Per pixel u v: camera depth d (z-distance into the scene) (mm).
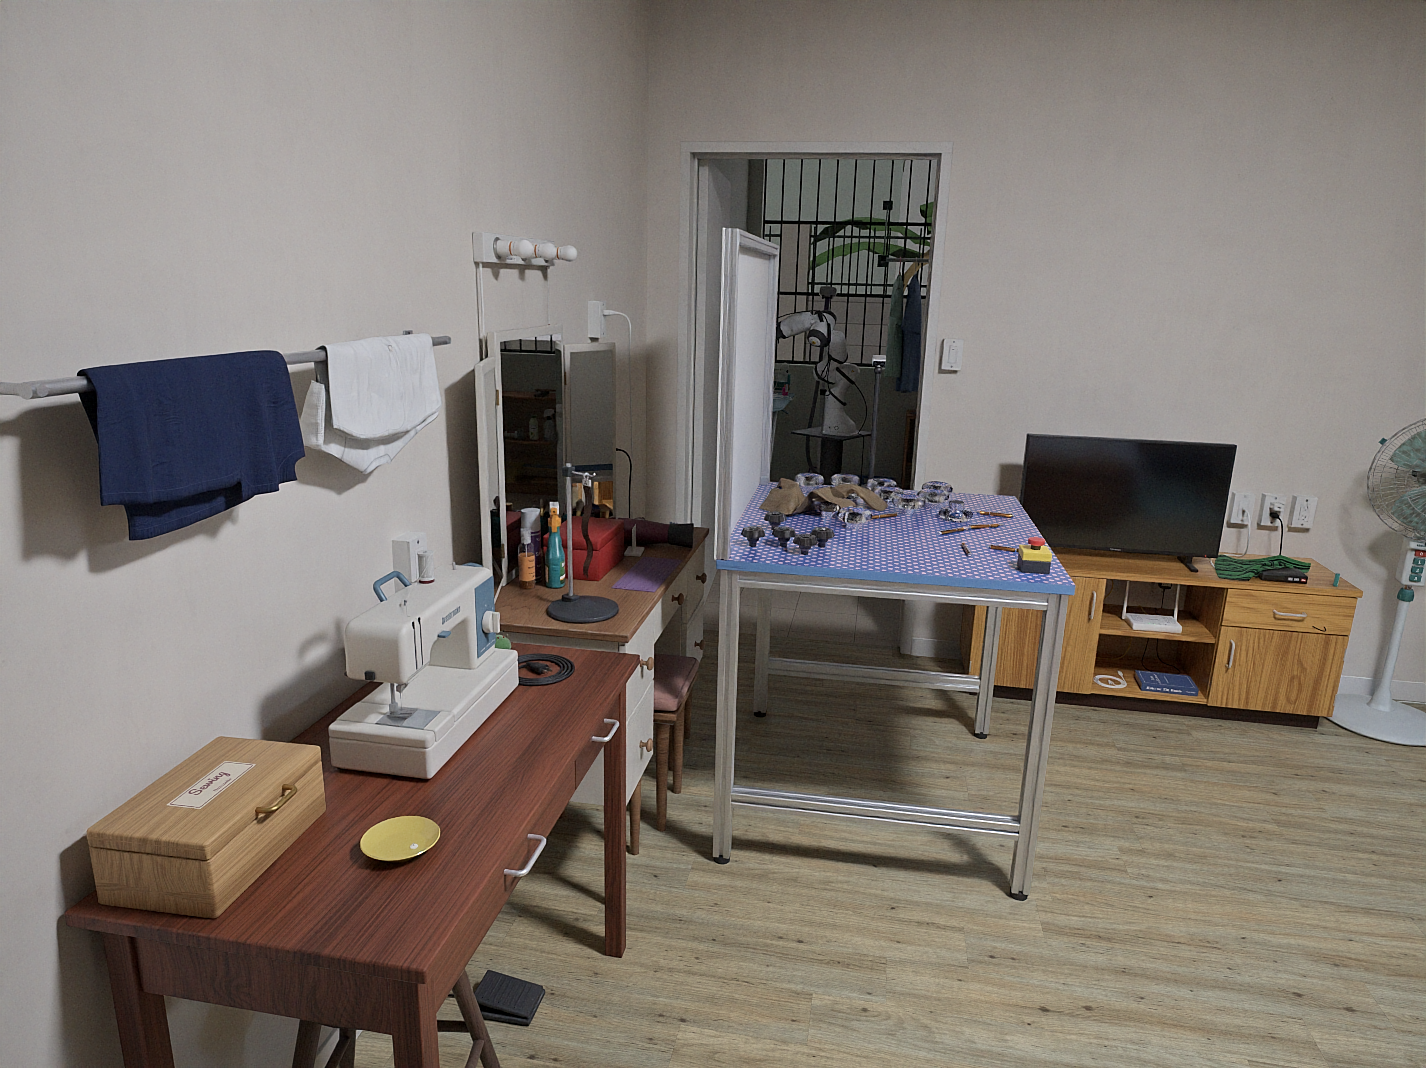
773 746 3211
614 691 1867
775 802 2477
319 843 1344
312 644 1700
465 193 2175
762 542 2487
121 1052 1315
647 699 2417
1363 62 3214
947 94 3471
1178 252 3465
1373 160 3281
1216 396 3566
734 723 2470
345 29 1666
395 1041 1173
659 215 3771
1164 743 3306
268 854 1283
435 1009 1198
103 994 1275
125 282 1227
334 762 1529
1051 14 3346
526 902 2377
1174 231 3450
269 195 1496
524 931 2271
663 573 2585
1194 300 3496
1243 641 3368
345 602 1797
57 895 1189
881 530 2641
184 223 1321
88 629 1208
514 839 1369
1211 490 3403
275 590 1583
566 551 2503
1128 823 2802
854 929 2309
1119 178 3438
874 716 3454
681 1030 1984
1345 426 3511
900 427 6520
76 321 1157
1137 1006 2084
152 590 1311
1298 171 3330
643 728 2396
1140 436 3651
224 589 1457
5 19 1038
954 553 2431
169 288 1302
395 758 1506
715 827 2526
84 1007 1245
